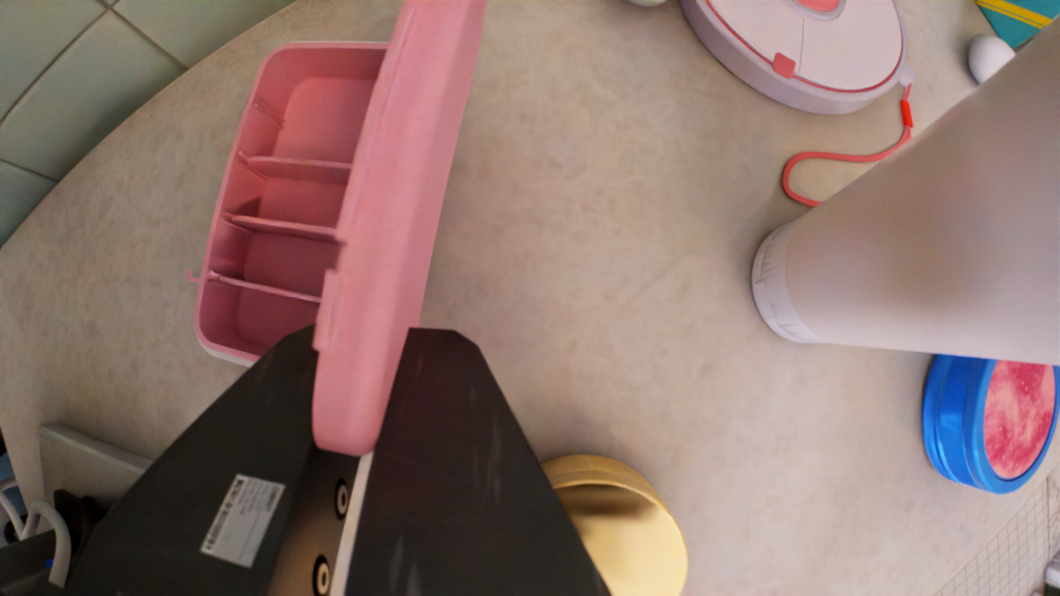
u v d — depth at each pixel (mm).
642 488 124
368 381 70
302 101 162
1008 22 150
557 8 165
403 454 75
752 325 154
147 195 163
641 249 157
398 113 73
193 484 63
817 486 149
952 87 160
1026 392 117
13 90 121
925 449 148
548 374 154
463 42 86
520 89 162
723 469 150
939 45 162
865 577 144
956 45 162
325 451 80
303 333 98
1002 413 117
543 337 155
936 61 162
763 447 150
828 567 145
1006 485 114
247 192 150
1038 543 892
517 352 155
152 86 187
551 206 159
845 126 159
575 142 160
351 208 67
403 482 70
